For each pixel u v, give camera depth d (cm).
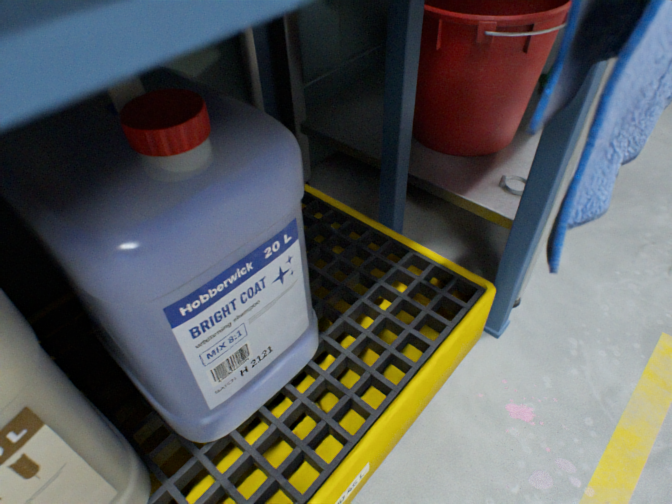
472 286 76.0
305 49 99.7
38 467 38.5
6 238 71.3
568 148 56.3
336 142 96.4
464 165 88.4
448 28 72.8
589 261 95.6
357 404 62.8
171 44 13.1
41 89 11.1
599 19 26.1
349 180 116.7
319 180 117.1
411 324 71.2
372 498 66.2
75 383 67.1
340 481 55.9
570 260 95.9
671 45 23.4
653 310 86.7
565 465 68.4
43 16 10.5
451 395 76.5
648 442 70.2
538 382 77.6
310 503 54.0
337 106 105.1
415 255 81.2
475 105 81.0
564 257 96.6
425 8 72.8
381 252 82.0
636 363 79.4
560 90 26.4
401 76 65.9
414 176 87.1
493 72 76.0
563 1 78.8
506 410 74.4
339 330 72.7
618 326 84.6
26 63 10.7
